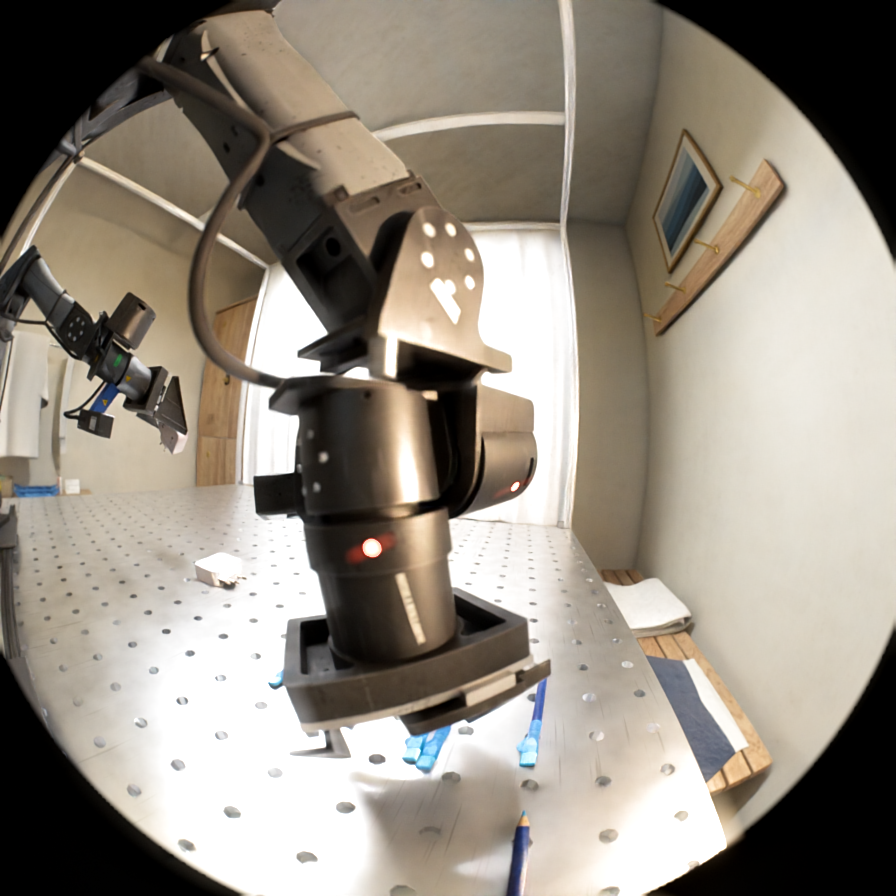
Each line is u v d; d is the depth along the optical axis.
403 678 0.091
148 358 1.295
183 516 0.589
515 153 1.070
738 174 0.304
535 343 0.946
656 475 1.285
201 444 1.653
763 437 0.491
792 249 0.242
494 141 1.006
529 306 0.951
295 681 0.078
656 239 1.029
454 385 0.126
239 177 0.057
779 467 0.418
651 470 1.358
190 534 0.489
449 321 0.110
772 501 0.434
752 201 0.293
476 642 0.104
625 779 0.091
